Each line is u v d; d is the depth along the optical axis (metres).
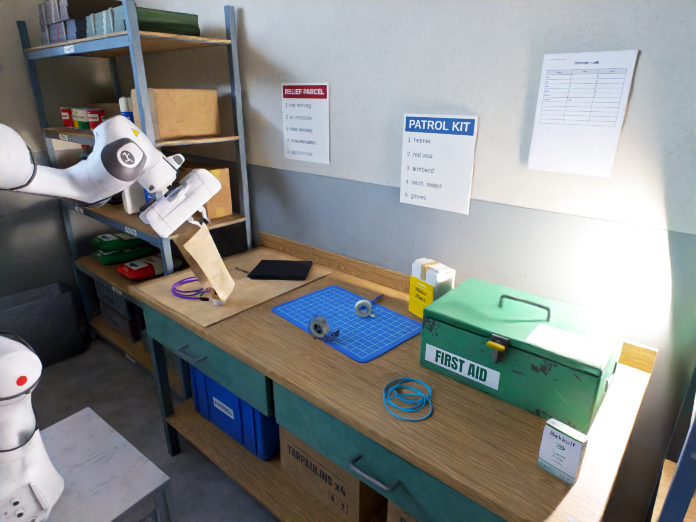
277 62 1.780
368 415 1.010
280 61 1.768
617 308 1.201
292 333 1.354
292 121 1.807
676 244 1.076
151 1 2.234
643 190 1.091
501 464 0.878
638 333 1.183
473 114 1.317
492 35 1.223
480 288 1.256
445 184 1.433
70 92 2.540
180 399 2.171
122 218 2.102
